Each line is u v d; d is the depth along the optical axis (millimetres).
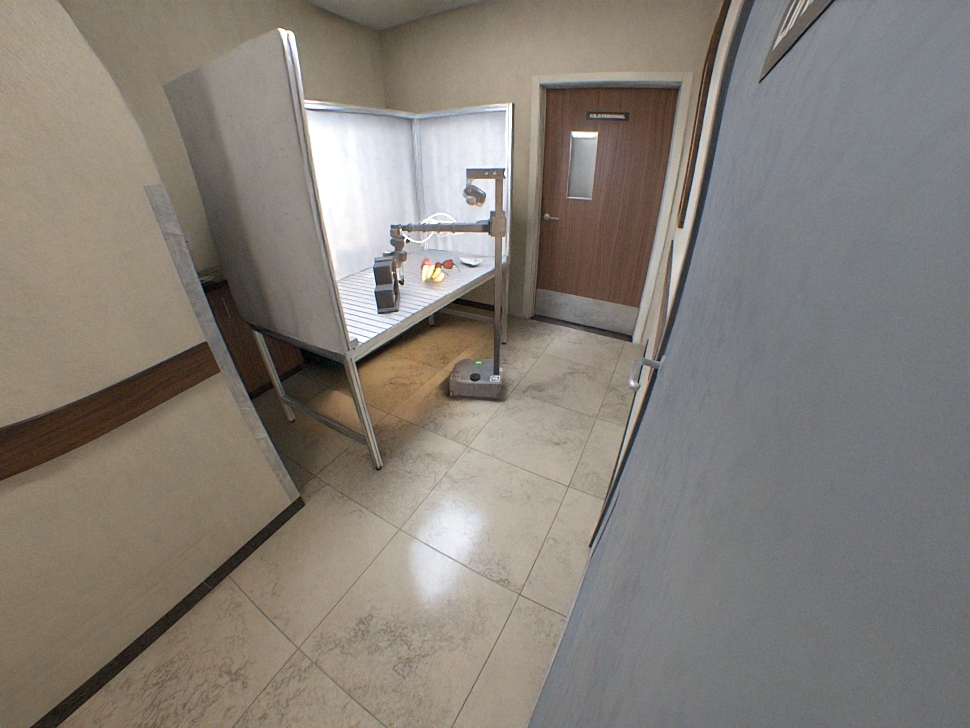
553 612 1138
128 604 895
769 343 151
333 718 843
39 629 754
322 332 1291
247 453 1207
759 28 323
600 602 456
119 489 821
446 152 2315
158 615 980
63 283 637
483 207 2410
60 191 602
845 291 90
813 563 73
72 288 650
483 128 2103
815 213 120
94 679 868
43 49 564
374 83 2697
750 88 298
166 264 812
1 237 566
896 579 53
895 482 58
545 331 3113
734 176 324
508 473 1720
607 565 555
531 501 1572
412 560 1320
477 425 2033
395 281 1769
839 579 64
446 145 2286
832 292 98
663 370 708
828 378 91
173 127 1603
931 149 72
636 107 2098
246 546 1262
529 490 1627
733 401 187
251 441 1213
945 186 66
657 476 381
